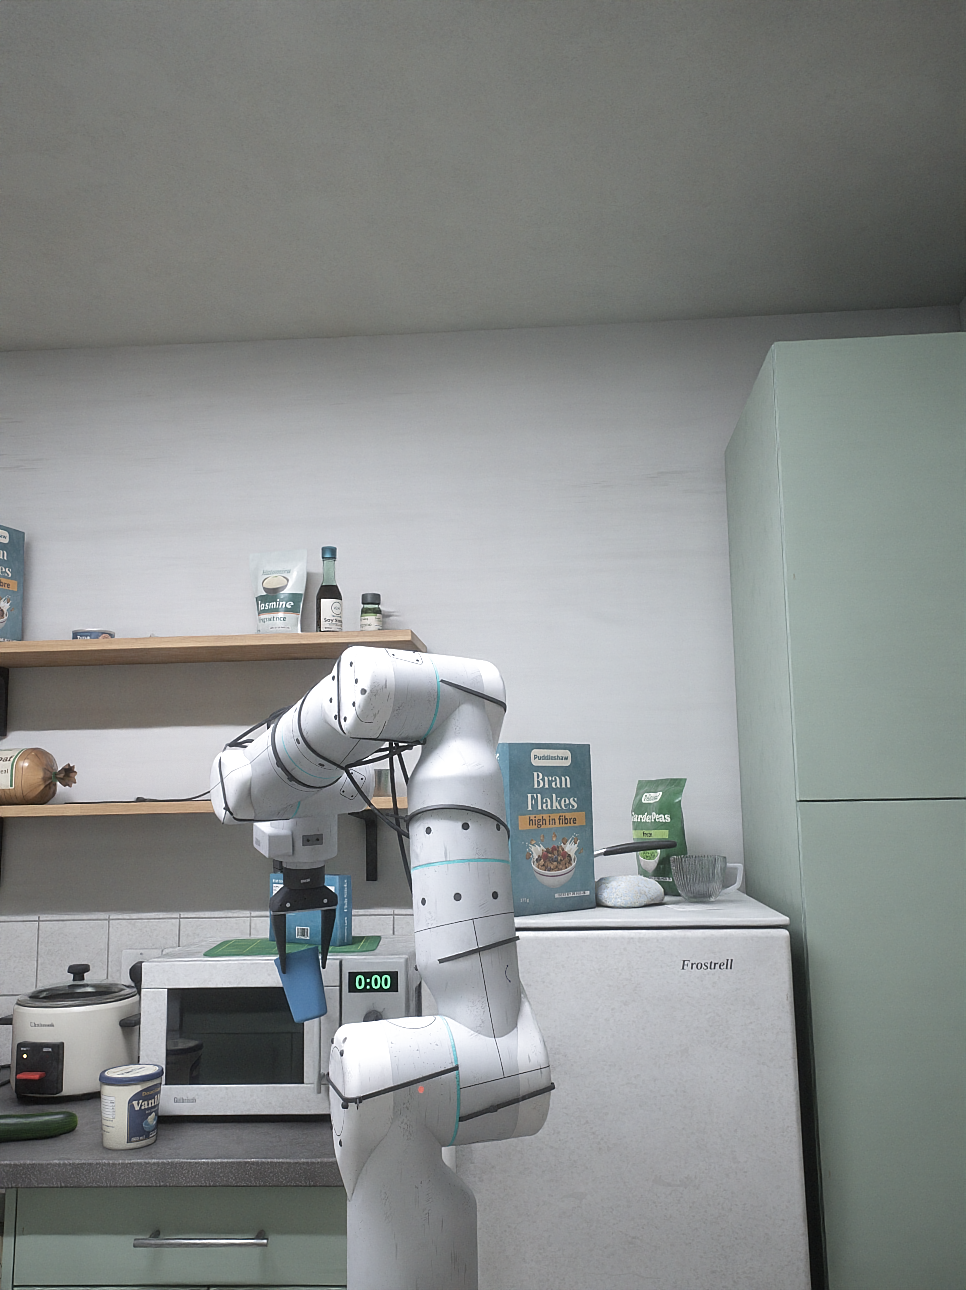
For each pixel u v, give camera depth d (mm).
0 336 2453
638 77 1618
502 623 2370
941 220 2039
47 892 2366
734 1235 1592
